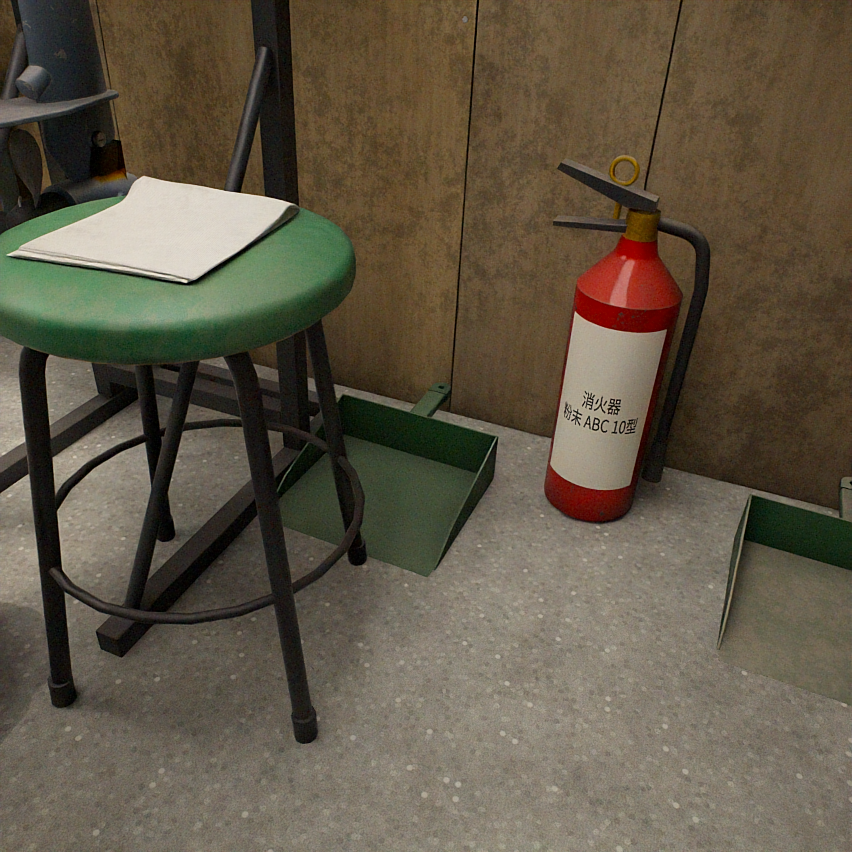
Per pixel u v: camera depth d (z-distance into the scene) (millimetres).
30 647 810
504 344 1140
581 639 851
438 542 973
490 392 1192
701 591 921
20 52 901
